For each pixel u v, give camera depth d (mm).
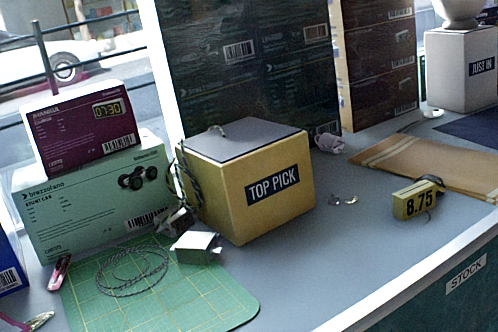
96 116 687
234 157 609
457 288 601
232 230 637
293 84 899
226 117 836
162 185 745
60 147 665
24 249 749
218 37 784
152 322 517
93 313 548
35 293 614
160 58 769
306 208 706
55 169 668
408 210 633
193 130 806
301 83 910
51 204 663
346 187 769
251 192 633
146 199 738
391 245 587
